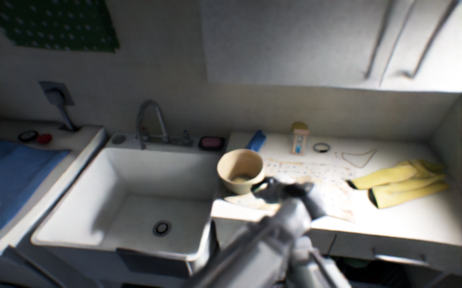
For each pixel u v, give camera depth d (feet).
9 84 4.002
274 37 1.880
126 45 3.328
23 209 3.117
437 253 2.825
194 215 4.326
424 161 3.151
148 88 3.714
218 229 3.121
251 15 1.803
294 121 3.760
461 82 1.936
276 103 3.599
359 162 3.422
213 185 4.282
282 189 1.948
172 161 4.057
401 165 3.130
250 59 2.010
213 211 2.903
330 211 2.840
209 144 3.882
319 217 1.709
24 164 3.651
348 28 1.779
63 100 3.975
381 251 2.962
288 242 1.454
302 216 1.614
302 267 1.850
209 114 3.874
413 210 2.868
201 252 2.764
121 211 4.423
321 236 2.923
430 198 2.983
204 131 4.109
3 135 4.162
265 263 1.343
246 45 1.944
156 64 3.448
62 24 2.394
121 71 3.589
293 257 2.121
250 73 2.086
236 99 3.639
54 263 3.516
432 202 2.943
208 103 3.746
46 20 2.393
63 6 2.291
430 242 2.641
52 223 3.160
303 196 1.682
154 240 4.016
